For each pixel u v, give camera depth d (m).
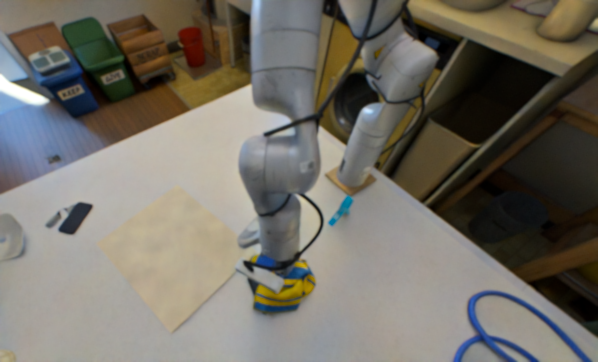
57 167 1.892
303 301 0.556
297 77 0.219
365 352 0.502
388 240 0.620
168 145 0.816
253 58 0.227
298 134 0.244
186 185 0.731
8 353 0.520
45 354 0.523
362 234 0.631
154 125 2.086
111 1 2.088
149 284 0.585
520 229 1.268
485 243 1.457
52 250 0.643
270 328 0.531
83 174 0.768
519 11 0.850
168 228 0.657
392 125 0.514
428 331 0.516
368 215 0.657
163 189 0.727
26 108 2.271
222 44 2.331
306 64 0.217
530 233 1.476
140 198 0.714
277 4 0.193
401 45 0.418
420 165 1.315
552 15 0.733
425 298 0.549
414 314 0.533
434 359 0.491
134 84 2.390
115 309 0.563
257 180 0.274
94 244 0.647
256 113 0.878
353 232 0.635
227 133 0.833
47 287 0.595
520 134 1.350
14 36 1.911
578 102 0.811
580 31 0.720
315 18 0.204
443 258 0.592
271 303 0.525
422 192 1.395
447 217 1.551
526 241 1.453
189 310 0.552
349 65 0.269
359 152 0.587
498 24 0.813
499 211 1.287
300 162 0.251
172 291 0.574
